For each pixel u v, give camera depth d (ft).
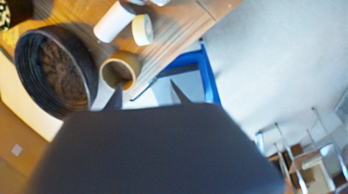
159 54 1.015
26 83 1.072
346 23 2.039
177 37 0.932
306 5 2.226
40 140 2.035
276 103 4.006
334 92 3.382
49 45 1.014
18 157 1.548
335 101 3.582
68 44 0.814
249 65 3.443
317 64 3.008
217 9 0.793
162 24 0.890
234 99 4.100
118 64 1.090
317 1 2.064
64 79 1.219
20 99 1.442
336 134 4.666
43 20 0.889
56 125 1.607
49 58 1.093
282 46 2.986
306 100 3.778
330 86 3.293
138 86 1.190
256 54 3.244
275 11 2.543
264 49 3.132
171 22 0.877
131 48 1.007
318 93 3.541
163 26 0.898
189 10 0.820
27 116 1.661
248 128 4.746
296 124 4.453
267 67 3.389
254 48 3.167
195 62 2.832
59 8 0.836
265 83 3.667
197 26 0.874
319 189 3.495
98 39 0.981
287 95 3.782
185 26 0.883
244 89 3.868
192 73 2.608
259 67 3.428
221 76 3.730
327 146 2.803
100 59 1.078
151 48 0.994
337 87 3.245
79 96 1.320
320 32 2.482
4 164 1.282
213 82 1.761
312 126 4.450
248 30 2.944
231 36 3.098
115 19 0.755
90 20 0.897
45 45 1.016
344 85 3.126
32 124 1.769
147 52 1.014
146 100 4.454
